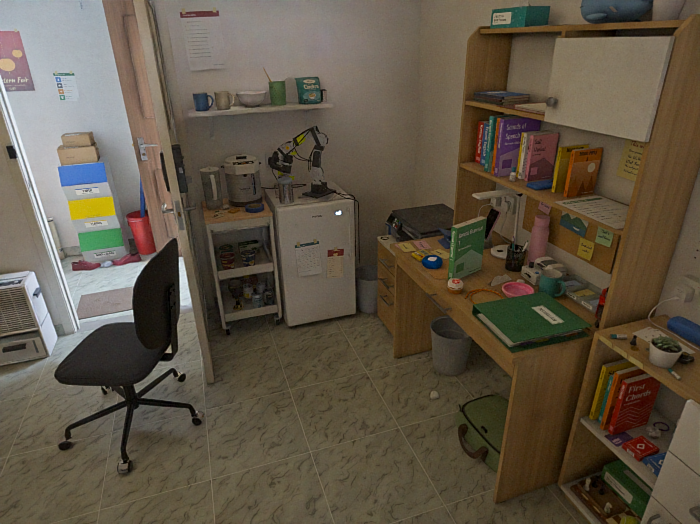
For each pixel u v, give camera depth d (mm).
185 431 2280
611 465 1836
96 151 3823
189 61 2652
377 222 3469
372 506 1889
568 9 1859
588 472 1893
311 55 2854
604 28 1498
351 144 3162
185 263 2262
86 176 3761
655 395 1620
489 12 2321
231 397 2490
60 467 2105
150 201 3860
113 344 2146
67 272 3921
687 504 1320
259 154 2997
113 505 1924
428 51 2941
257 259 3036
